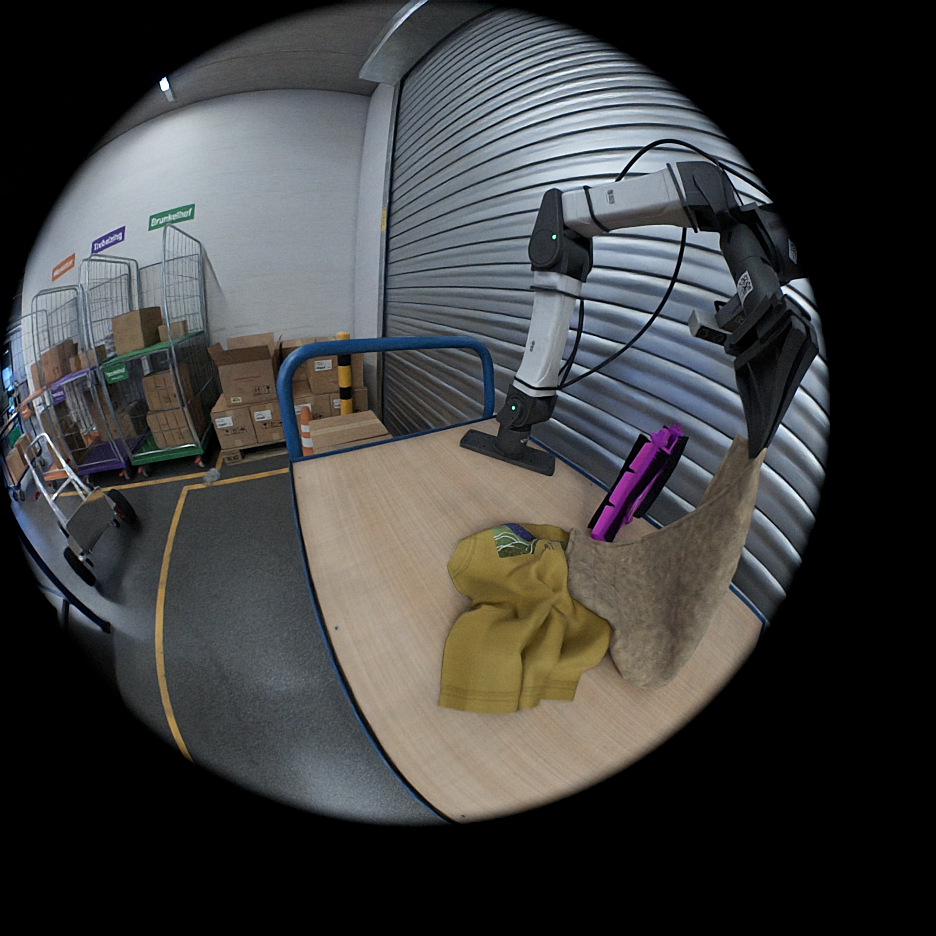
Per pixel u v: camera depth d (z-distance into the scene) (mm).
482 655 154
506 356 683
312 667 547
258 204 1398
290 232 1664
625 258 318
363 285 1915
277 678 466
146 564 646
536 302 330
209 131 702
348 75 762
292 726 298
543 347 335
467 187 630
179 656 353
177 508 1051
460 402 927
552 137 311
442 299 905
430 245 896
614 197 159
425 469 423
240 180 1191
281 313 1963
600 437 458
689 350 254
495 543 263
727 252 66
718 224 62
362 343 435
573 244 254
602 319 408
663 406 320
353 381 1790
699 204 66
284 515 1218
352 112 1212
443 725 94
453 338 528
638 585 167
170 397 1214
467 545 267
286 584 855
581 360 475
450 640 171
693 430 264
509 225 546
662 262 253
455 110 501
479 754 61
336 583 225
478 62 266
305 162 1370
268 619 683
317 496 344
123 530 728
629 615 138
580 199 200
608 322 397
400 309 1250
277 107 875
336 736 304
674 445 218
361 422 1332
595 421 466
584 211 204
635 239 284
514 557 244
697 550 102
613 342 400
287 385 385
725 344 94
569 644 145
